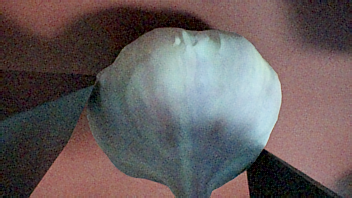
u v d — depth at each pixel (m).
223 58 0.085
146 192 0.173
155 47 0.085
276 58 0.118
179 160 0.087
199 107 0.082
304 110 0.136
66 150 0.148
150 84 0.082
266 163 0.104
